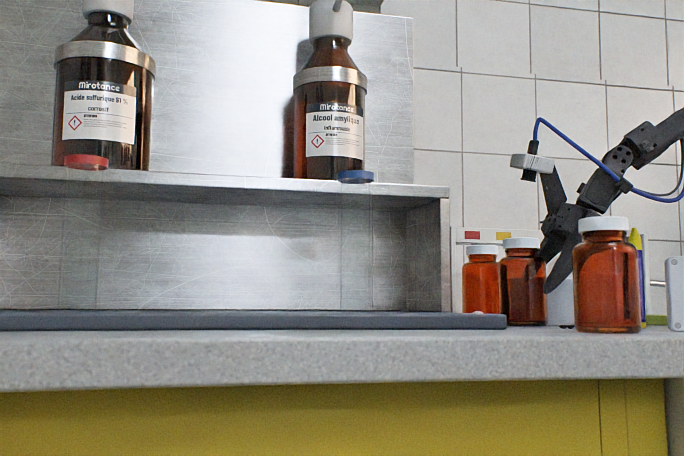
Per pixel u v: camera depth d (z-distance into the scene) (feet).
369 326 1.937
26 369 1.328
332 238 2.779
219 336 1.481
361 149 2.550
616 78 4.434
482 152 4.129
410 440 1.753
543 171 2.447
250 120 2.754
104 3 2.397
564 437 1.855
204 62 2.736
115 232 2.582
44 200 2.536
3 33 2.569
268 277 2.699
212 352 1.413
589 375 1.611
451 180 4.060
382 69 2.915
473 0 4.253
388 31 2.941
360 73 2.565
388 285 2.812
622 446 1.893
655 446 1.916
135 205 2.610
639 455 1.902
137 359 1.377
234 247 2.681
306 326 1.895
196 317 1.827
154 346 1.388
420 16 4.154
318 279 2.746
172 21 2.724
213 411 1.647
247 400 1.668
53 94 2.586
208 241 2.660
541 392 1.854
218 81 2.741
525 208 4.154
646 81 4.486
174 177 2.275
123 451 1.590
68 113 2.279
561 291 2.533
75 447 1.567
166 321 1.808
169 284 2.607
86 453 1.571
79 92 2.277
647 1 4.557
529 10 4.339
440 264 2.469
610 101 4.381
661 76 4.517
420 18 4.153
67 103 2.286
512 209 4.133
